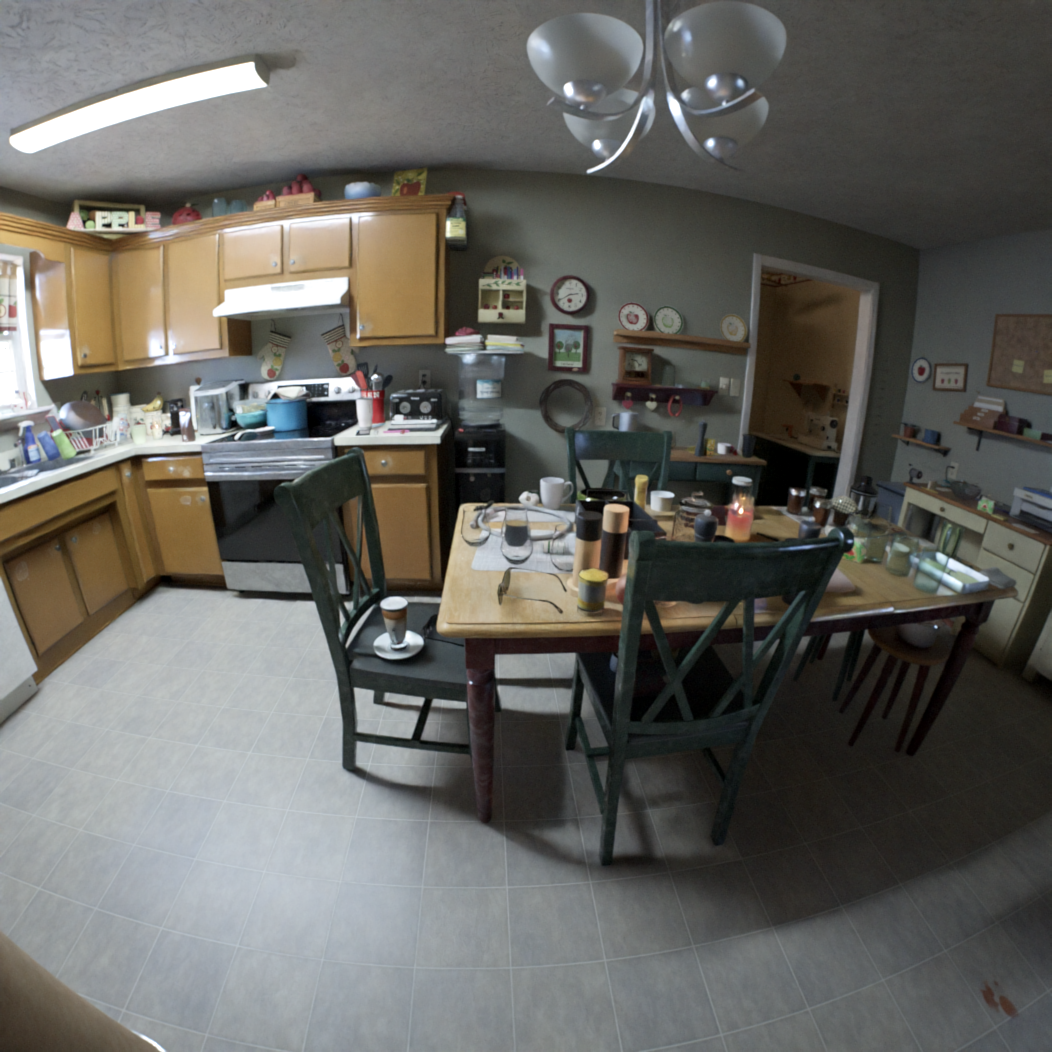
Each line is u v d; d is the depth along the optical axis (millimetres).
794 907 929
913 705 1342
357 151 2021
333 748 1511
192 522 2352
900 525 2593
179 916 834
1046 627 1575
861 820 1153
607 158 1041
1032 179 1213
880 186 1831
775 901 956
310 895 978
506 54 1256
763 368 4706
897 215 2126
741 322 2740
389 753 1516
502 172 2384
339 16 979
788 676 1918
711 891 1015
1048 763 1157
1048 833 898
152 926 787
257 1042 605
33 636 1527
